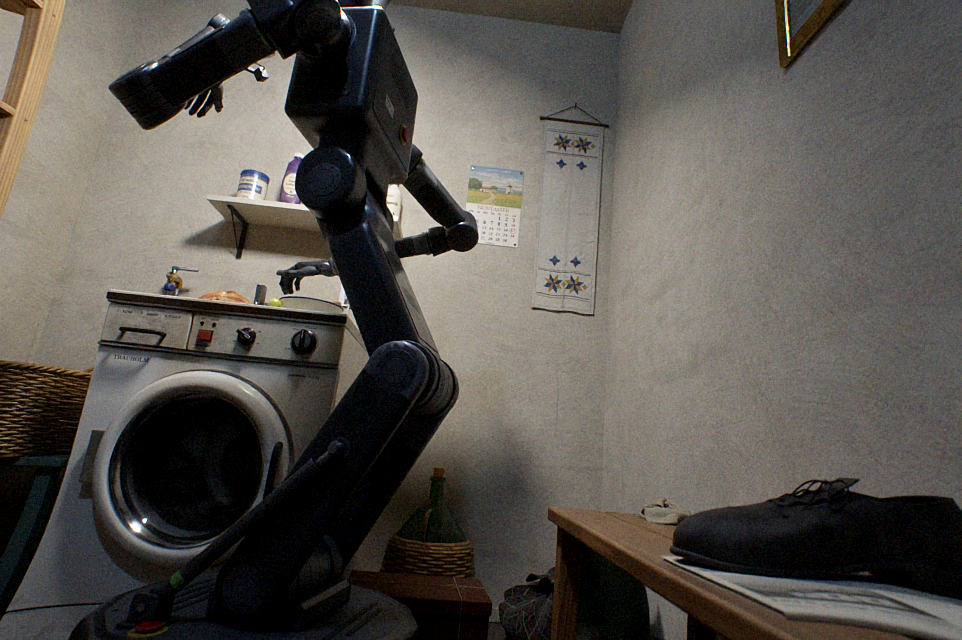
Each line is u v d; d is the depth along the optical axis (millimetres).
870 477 725
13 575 1376
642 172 1894
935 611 438
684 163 1520
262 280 2065
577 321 2119
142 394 1292
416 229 2160
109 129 2165
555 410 2030
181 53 944
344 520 1075
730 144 1251
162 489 1496
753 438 1028
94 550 1246
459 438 1980
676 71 1660
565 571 1013
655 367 1570
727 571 506
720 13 1371
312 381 1374
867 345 758
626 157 2119
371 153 1096
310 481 846
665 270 1573
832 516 514
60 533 1250
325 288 2076
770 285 1027
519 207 2213
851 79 847
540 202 2217
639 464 1619
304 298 1470
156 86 954
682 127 1564
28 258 1867
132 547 1211
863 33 833
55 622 1214
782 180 1021
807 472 858
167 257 2059
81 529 1254
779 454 940
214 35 940
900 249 716
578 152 2284
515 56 2383
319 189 1002
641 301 1752
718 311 1224
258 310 1393
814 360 874
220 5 2339
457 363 2045
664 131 1714
